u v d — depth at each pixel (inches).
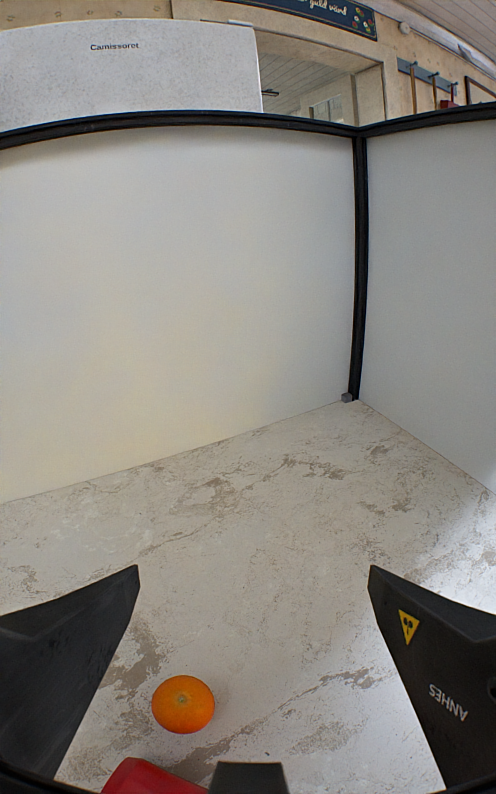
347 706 9.33
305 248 22.19
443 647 2.24
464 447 19.54
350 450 23.66
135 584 4.14
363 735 8.15
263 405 26.47
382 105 48.80
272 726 9.05
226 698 10.25
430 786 5.74
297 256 22.22
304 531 17.88
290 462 23.26
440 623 2.36
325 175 20.30
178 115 14.92
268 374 25.41
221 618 13.68
